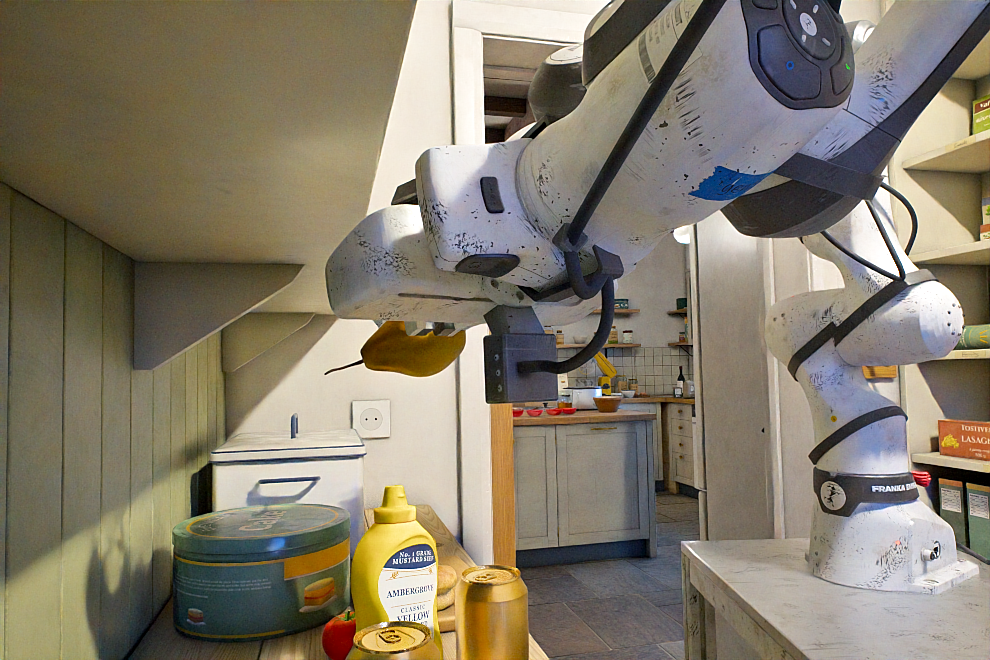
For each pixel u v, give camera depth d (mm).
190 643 771
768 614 768
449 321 459
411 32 1611
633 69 292
